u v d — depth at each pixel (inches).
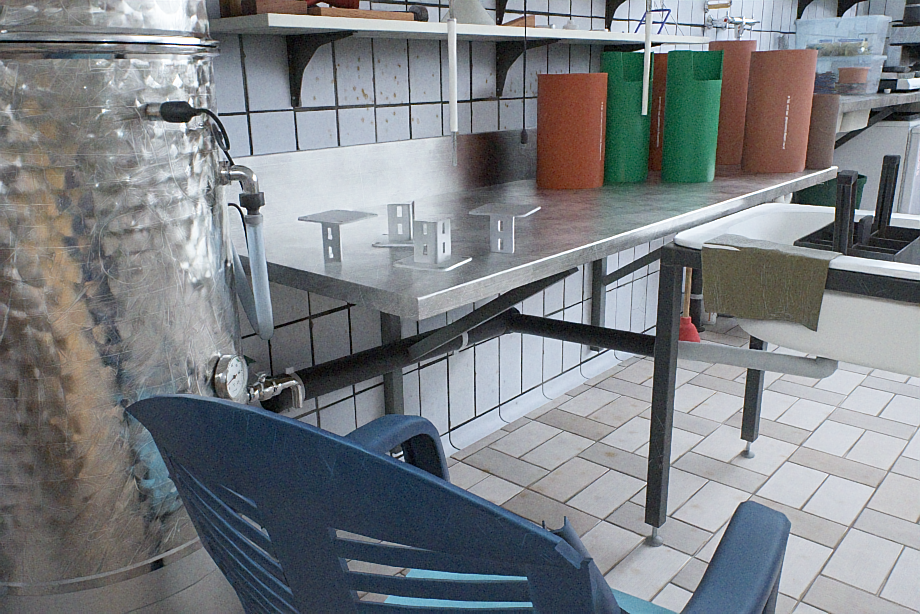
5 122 33.89
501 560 19.59
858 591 67.66
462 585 20.85
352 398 81.44
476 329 88.69
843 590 67.83
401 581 21.65
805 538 75.53
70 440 38.47
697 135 89.21
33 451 38.15
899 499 81.95
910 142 156.20
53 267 36.13
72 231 36.11
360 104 75.17
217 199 43.32
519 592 20.42
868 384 111.83
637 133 91.03
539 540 18.47
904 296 54.81
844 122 131.40
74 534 39.82
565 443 95.59
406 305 46.64
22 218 35.12
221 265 43.97
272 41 66.53
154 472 41.14
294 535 22.94
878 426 98.71
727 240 64.78
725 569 30.64
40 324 36.58
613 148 91.83
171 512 42.33
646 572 70.71
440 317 89.78
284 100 68.52
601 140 87.21
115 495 40.15
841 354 62.04
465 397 96.13
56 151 34.99
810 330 62.95
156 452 41.00
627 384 113.30
